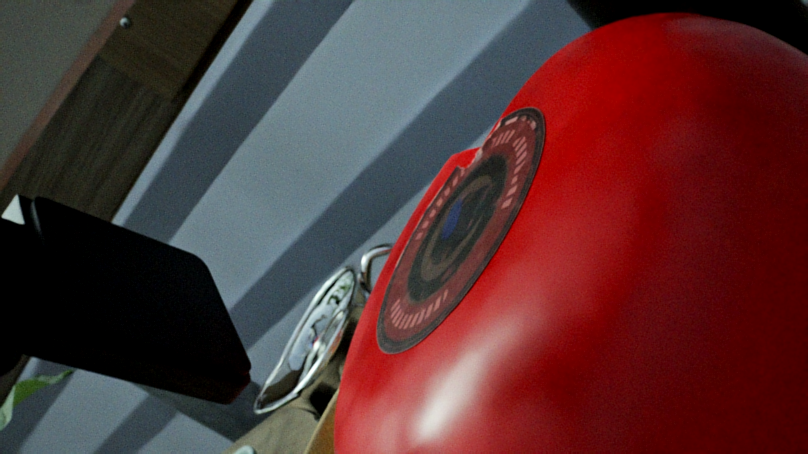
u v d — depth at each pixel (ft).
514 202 0.576
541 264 0.513
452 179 0.731
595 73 0.590
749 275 0.459
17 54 0.276
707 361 0.455
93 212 2.333
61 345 0.425
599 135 0.535
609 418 0.467
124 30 1.795
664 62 0.549
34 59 0.281
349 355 0.746
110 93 1.998
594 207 0.504
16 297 0.427
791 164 0.482
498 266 0.548
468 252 0.604
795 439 0.460
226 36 1.806
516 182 0.593
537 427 0.486
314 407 1.417
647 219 0.481
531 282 0.513
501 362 0.508
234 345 0.518
